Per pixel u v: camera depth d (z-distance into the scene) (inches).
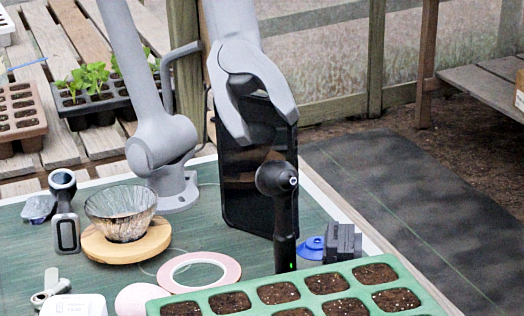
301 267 45.88
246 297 40.14
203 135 62.67
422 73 128.24
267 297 39.85
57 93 72.33
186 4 59.18
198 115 64.02
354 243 42.47
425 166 122.18
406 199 114.81
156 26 94.42
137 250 47.53
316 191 53.45
